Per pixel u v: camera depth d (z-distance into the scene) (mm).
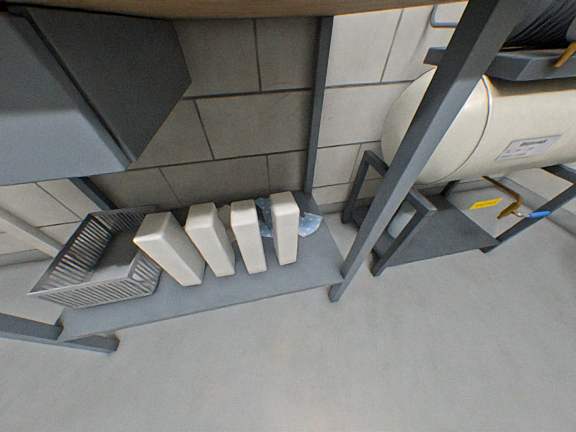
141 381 619
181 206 890
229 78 567
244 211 454
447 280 836
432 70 476
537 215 630
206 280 613
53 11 144
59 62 147
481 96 389
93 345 599
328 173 920
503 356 644
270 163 813
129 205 828
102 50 191
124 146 202
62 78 147
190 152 709
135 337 709
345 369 629
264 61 554
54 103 150
